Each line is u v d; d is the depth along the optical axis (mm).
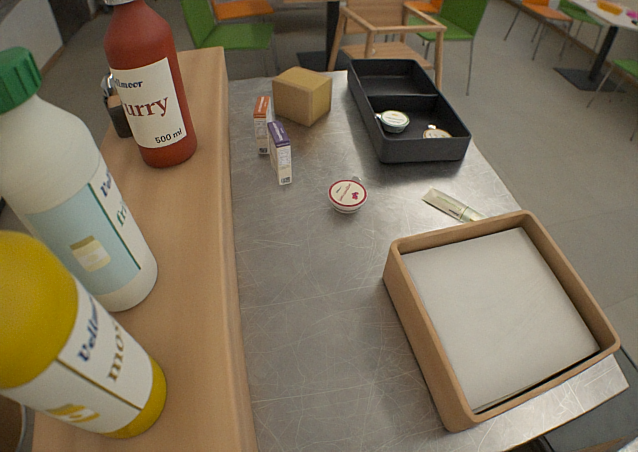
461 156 524
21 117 145
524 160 1999
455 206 460
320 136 557
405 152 503
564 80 2877
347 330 349
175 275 285
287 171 467
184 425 208
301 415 292
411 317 321
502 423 285
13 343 98
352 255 410
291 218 444
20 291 103
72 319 127
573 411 287
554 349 294
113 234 214
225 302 274
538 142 2140
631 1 2761
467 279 346
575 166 1999
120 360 162
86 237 195
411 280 320
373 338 344
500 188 495
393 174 504
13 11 2156
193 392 223
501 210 466
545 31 3894
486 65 2895
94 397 144
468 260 361
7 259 104
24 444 885
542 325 311
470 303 328
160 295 272
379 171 507
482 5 1987
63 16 3116
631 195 1851
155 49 279
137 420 185
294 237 424
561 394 300
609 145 2203
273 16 3502
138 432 194
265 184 482
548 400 297
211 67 538
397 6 1540
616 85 2951
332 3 2174
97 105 2293
